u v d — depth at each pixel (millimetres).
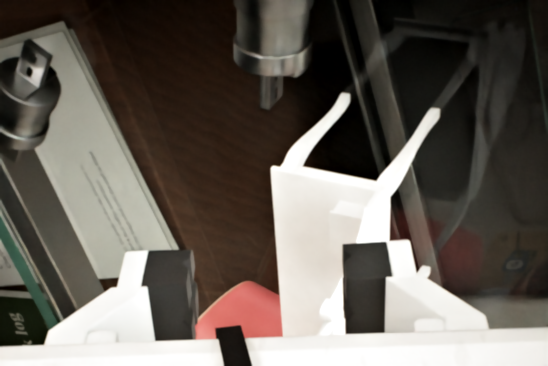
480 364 161
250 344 170
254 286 445
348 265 205
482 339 167
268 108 377
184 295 205
